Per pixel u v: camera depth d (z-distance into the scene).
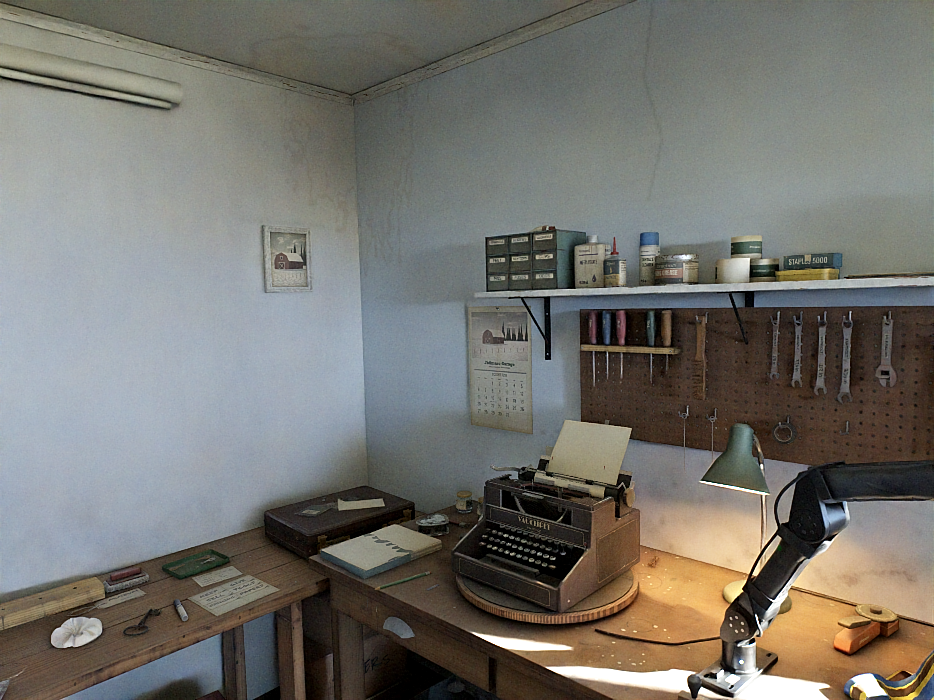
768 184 1.569
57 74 1.827
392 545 1.869
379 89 2.515
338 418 2.660
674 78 1.711
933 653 1.151
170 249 2.137
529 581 1.442
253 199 2.347
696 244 1.704
